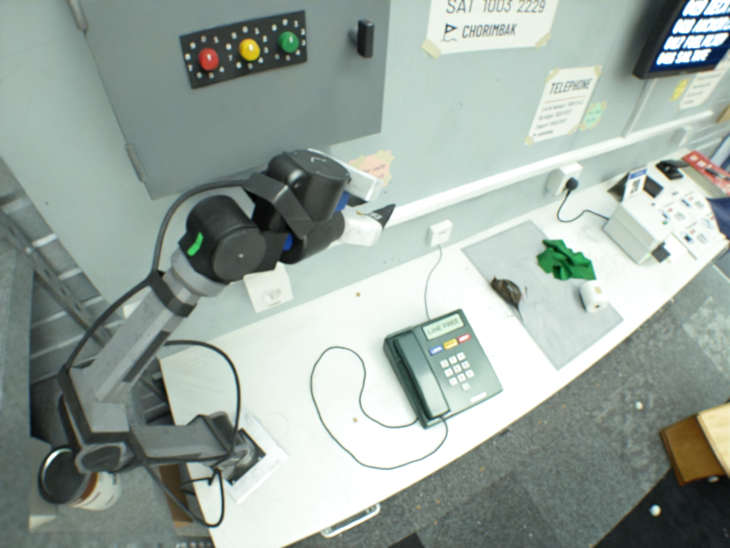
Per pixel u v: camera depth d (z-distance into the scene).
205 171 0.437
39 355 0.640
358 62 0.426
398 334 0.813
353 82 0.444
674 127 1.230
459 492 1.437
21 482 0.287
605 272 1.032
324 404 0.784
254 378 0.813
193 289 0.308
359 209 0.779
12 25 0.289
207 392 0.785
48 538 0.286
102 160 0.447
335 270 0.896
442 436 0.748
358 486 0.682
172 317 0.313
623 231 1.061
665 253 1.013
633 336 1.908
